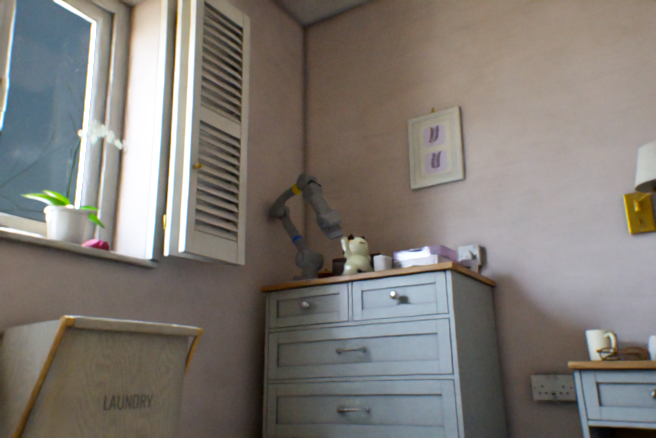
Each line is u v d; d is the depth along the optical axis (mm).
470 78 2809
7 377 1527
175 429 1633
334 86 3234
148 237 2229
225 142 2481
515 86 2682
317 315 2405
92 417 1450
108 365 1505
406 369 2153
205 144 2406
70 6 2442
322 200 2631
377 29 3167
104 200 2332
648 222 2263
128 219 2313
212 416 2372
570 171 2470
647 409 1826
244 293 2639
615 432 2162
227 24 2545
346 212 3002
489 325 2395
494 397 2298
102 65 2467
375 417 2183
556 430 2284
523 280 2465
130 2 2583
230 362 2499
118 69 2499
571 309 2348
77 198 2304
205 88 2480
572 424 2261
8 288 1794
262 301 2734
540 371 2355
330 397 2298
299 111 3260
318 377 2346
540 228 2478
